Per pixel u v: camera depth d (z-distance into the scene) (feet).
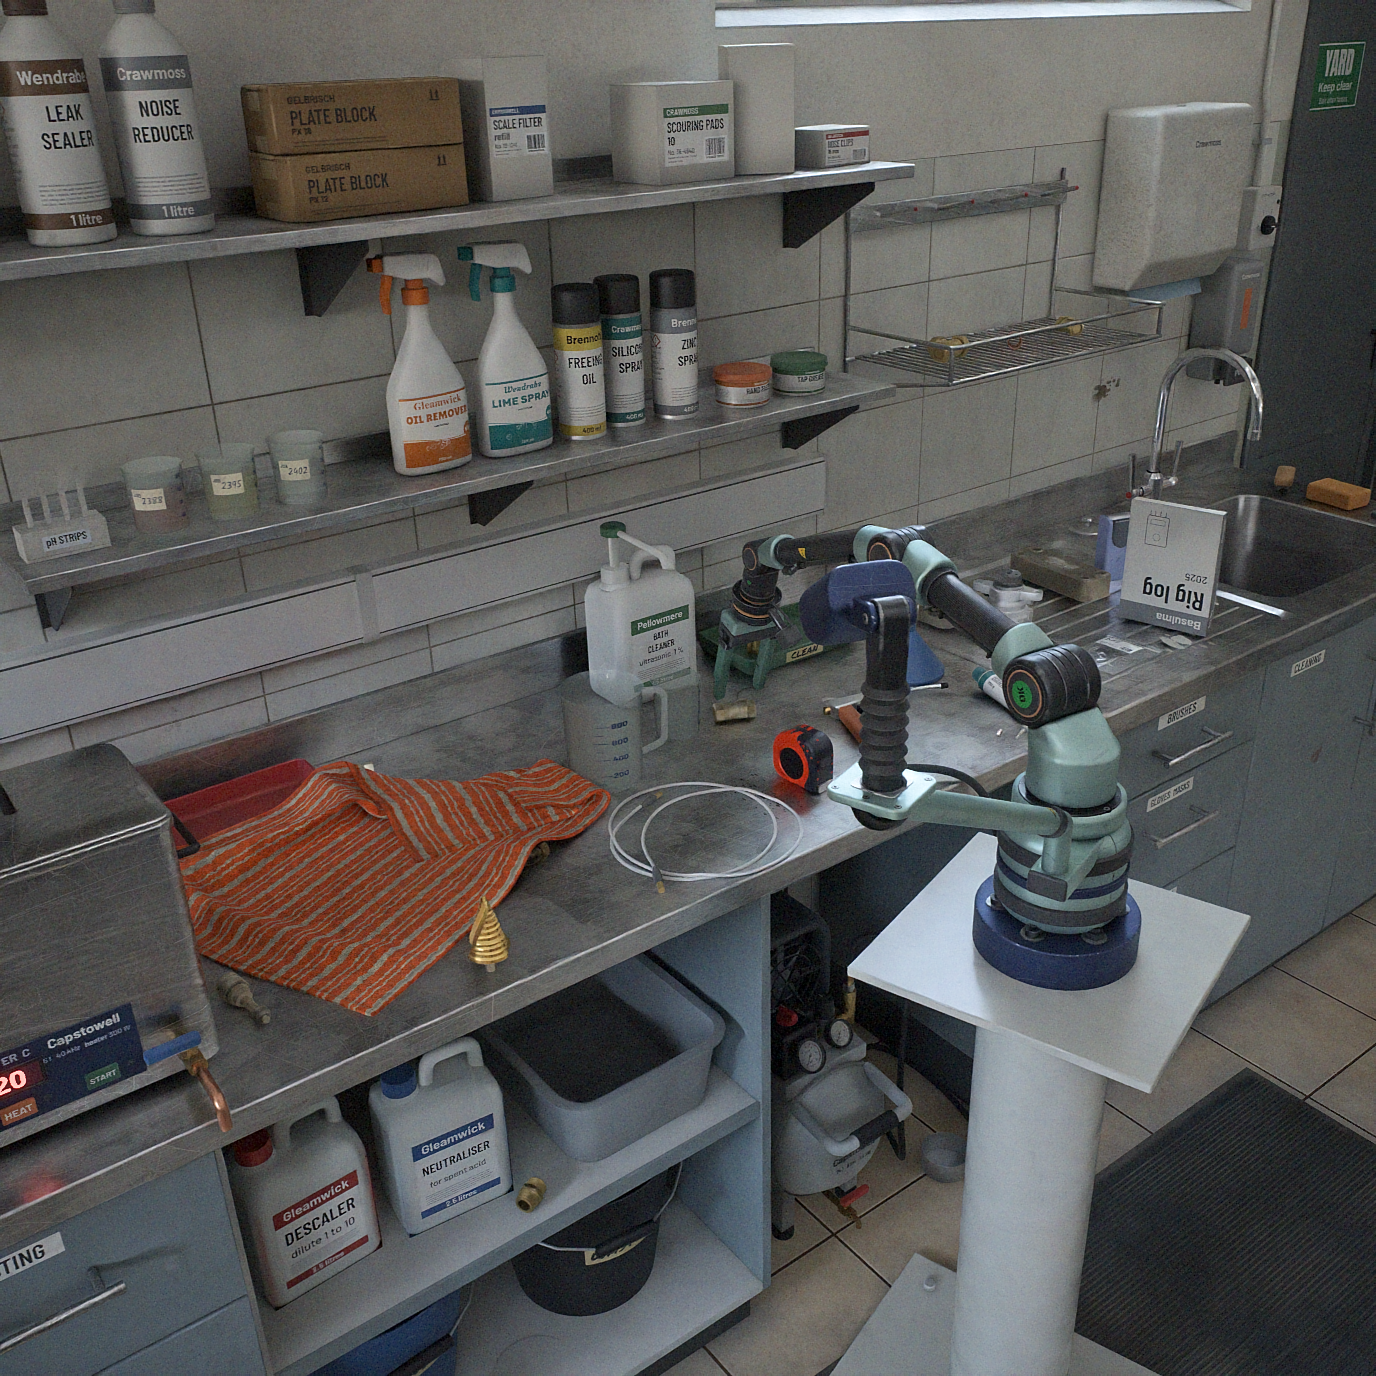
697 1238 6.941
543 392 5.954
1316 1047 8.701
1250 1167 7.802
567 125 6.128
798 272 7.170
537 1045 6.581
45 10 4.410
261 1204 5.042
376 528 6.206
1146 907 5.130
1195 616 7.431
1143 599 7.584
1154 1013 4.585
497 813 5.853
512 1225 5.613
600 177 6.242
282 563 5.991
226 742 6.056
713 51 6.448
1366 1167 7.772
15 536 4.927
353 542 6.161
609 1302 6.516
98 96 4.983
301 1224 5.184
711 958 6.193
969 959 4.876
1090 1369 6.611
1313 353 11.772
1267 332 9.915
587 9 6.001
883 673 3.054
